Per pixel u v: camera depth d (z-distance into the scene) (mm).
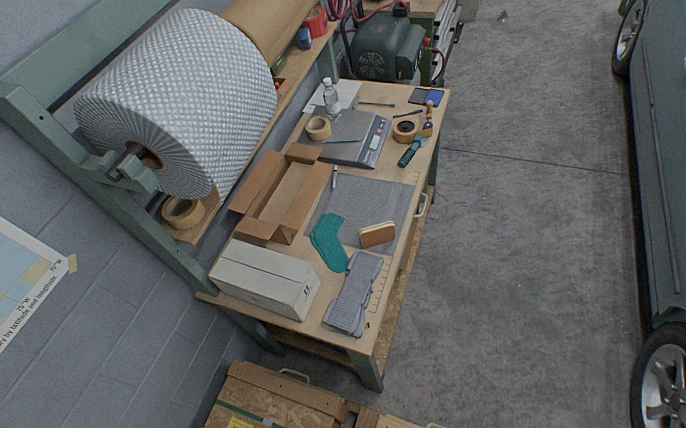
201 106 720
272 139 1680
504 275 2091
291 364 1975
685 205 1504
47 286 872
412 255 2025
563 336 1862
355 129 1629
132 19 886
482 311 1992
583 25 3340
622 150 2475
